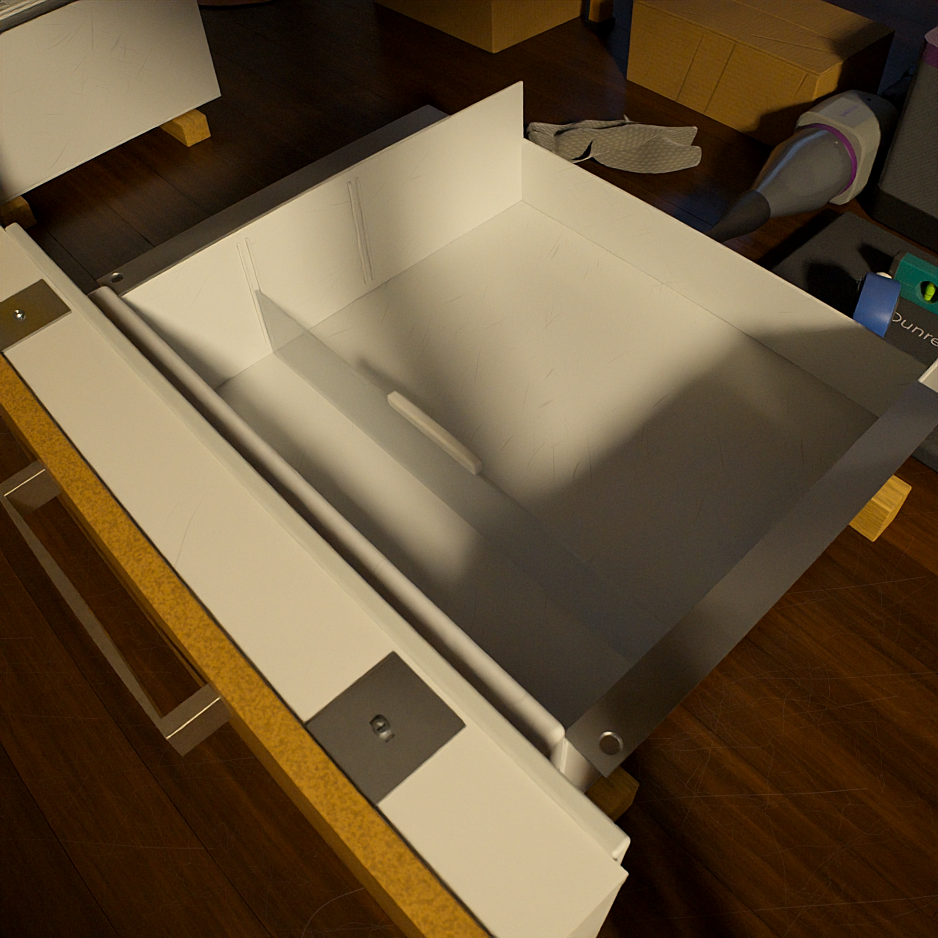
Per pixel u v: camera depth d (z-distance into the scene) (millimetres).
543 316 858
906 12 1404
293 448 770
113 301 655
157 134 1210
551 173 909
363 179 794
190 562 457
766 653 690
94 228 1075
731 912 571
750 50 1070
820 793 618
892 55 1302
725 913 570
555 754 451
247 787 637
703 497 719
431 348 838
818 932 558
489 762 386
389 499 732
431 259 919
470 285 891
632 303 865
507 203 961
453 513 720
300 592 444
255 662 421
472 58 1308
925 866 580
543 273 897
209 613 438
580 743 448
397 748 390
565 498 725
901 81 1078
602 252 915
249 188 1111
